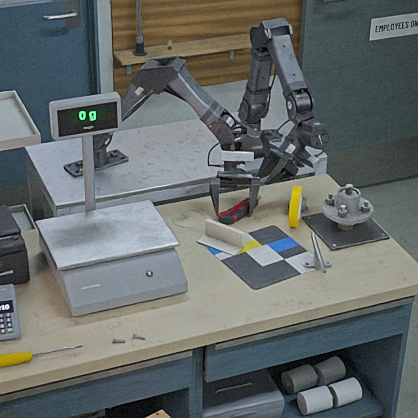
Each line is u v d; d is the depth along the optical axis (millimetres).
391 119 4812
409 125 4872
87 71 4318
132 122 4433
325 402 2945
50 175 3057
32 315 2515
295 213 2807
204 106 2873
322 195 3029
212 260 2731
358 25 4480
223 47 4272
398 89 4739
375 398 3031
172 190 3038
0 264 2563
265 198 3010
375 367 2998
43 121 4357
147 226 2674
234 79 4501
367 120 4762
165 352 2446
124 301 2530
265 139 2914
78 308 2487
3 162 4383
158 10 4200
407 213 4770
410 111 4831
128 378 2487
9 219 2638
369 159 4882
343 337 2698
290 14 4443
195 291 2610
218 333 2480
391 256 2759
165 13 4219
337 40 4478
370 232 2845
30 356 2355
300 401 2966
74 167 3080
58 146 3214
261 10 4380
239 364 2604
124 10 4144
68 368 2359
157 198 3032
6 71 4182
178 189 3044
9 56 4155
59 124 2587
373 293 2614
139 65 4293
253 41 3030
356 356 3102
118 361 2405
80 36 4227
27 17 4102
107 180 3036
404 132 4882
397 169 4980
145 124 4462
